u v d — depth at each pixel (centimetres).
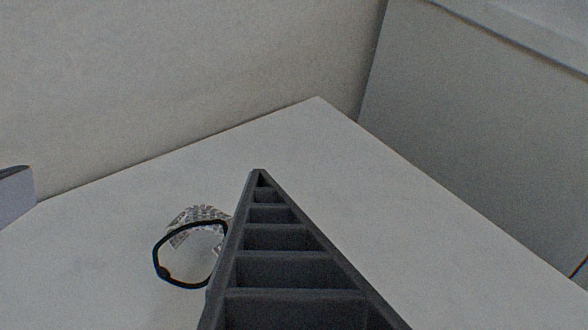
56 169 42.3
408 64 58.7
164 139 48.6
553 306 38.7
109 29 37.9
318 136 52.2
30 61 35.4
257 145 49.9
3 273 35.6
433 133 59.6
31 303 34.1
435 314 37.0
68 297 34.7
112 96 41.7
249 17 46.4
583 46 41.9
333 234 41.9
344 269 8.6
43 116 38.6
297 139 51.4
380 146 52.0
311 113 55.3
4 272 35.7
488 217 57.8
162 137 48.2
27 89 36.4
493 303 38.3
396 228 43.3
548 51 44.4
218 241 40.0
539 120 48.5
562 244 51.6
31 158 40.1
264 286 9.4
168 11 40.4
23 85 36.1
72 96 39.2
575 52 42.6
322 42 55.8
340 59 60.0
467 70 52.7
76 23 35.9
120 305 34.7
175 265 37.8
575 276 51.9
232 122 53.8
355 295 7.7
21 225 39.0
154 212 41.6
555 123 47.3
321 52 56.7
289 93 57.3
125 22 38.4
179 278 36.9
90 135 42.5
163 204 42.4
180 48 43.3
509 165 53.0
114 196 42.5
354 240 41.7
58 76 37.4
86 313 33.9
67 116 40.0
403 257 40.8
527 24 44.9
